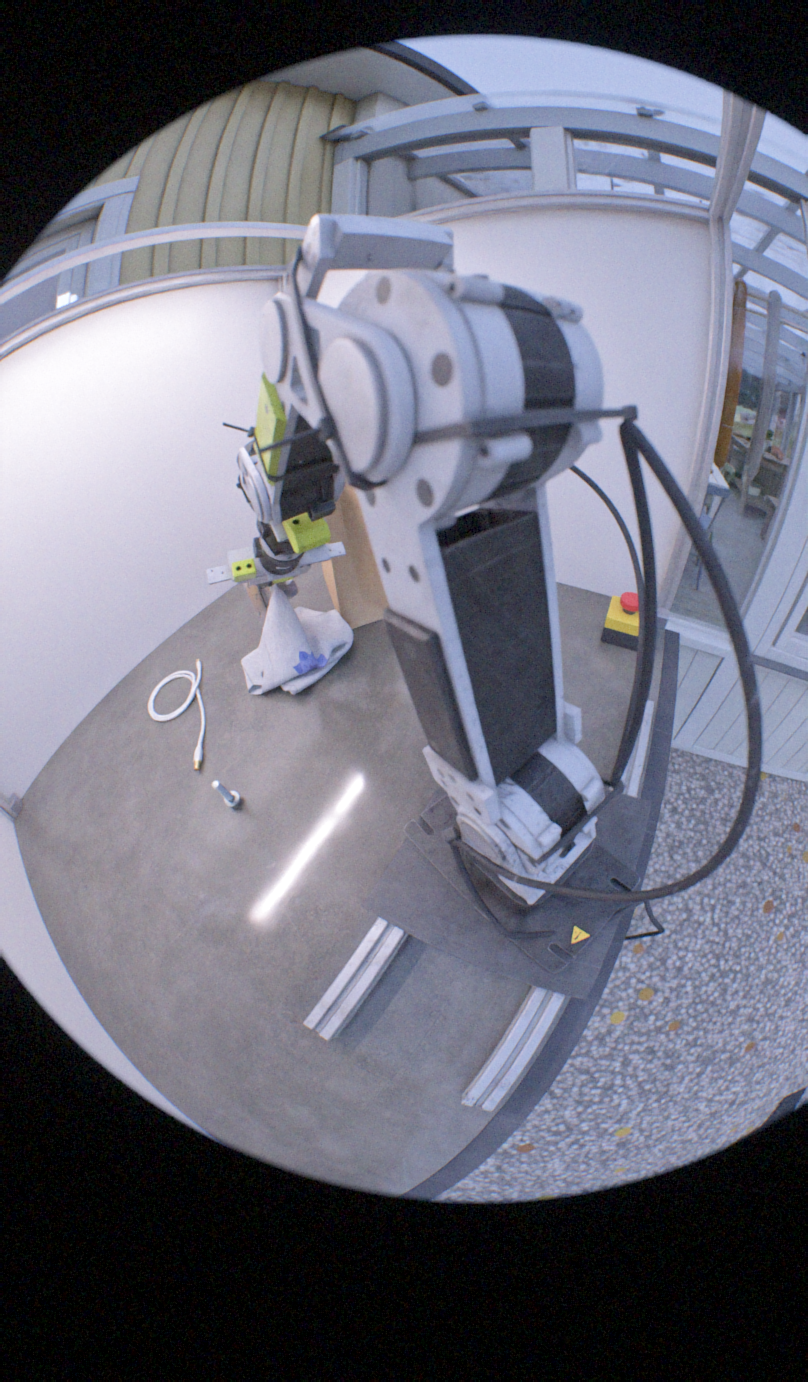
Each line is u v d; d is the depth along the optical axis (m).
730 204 0.144
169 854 0.284
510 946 0.237
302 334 0.088
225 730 0.451
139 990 0.108
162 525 0.539
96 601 0.430
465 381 0.069
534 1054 0.158
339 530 0.544
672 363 0.410
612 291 0.376
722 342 0.337
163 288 0.286
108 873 0.223
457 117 0.276
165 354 0.387
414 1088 0.120
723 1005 0.498
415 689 0.159
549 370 0.082
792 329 1.379
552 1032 0.180
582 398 0.096
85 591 0.402
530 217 0.329
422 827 0.335
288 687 0.501
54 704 0.343
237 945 0.222
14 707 0.243
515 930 0.243
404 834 0.359
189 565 0.628
